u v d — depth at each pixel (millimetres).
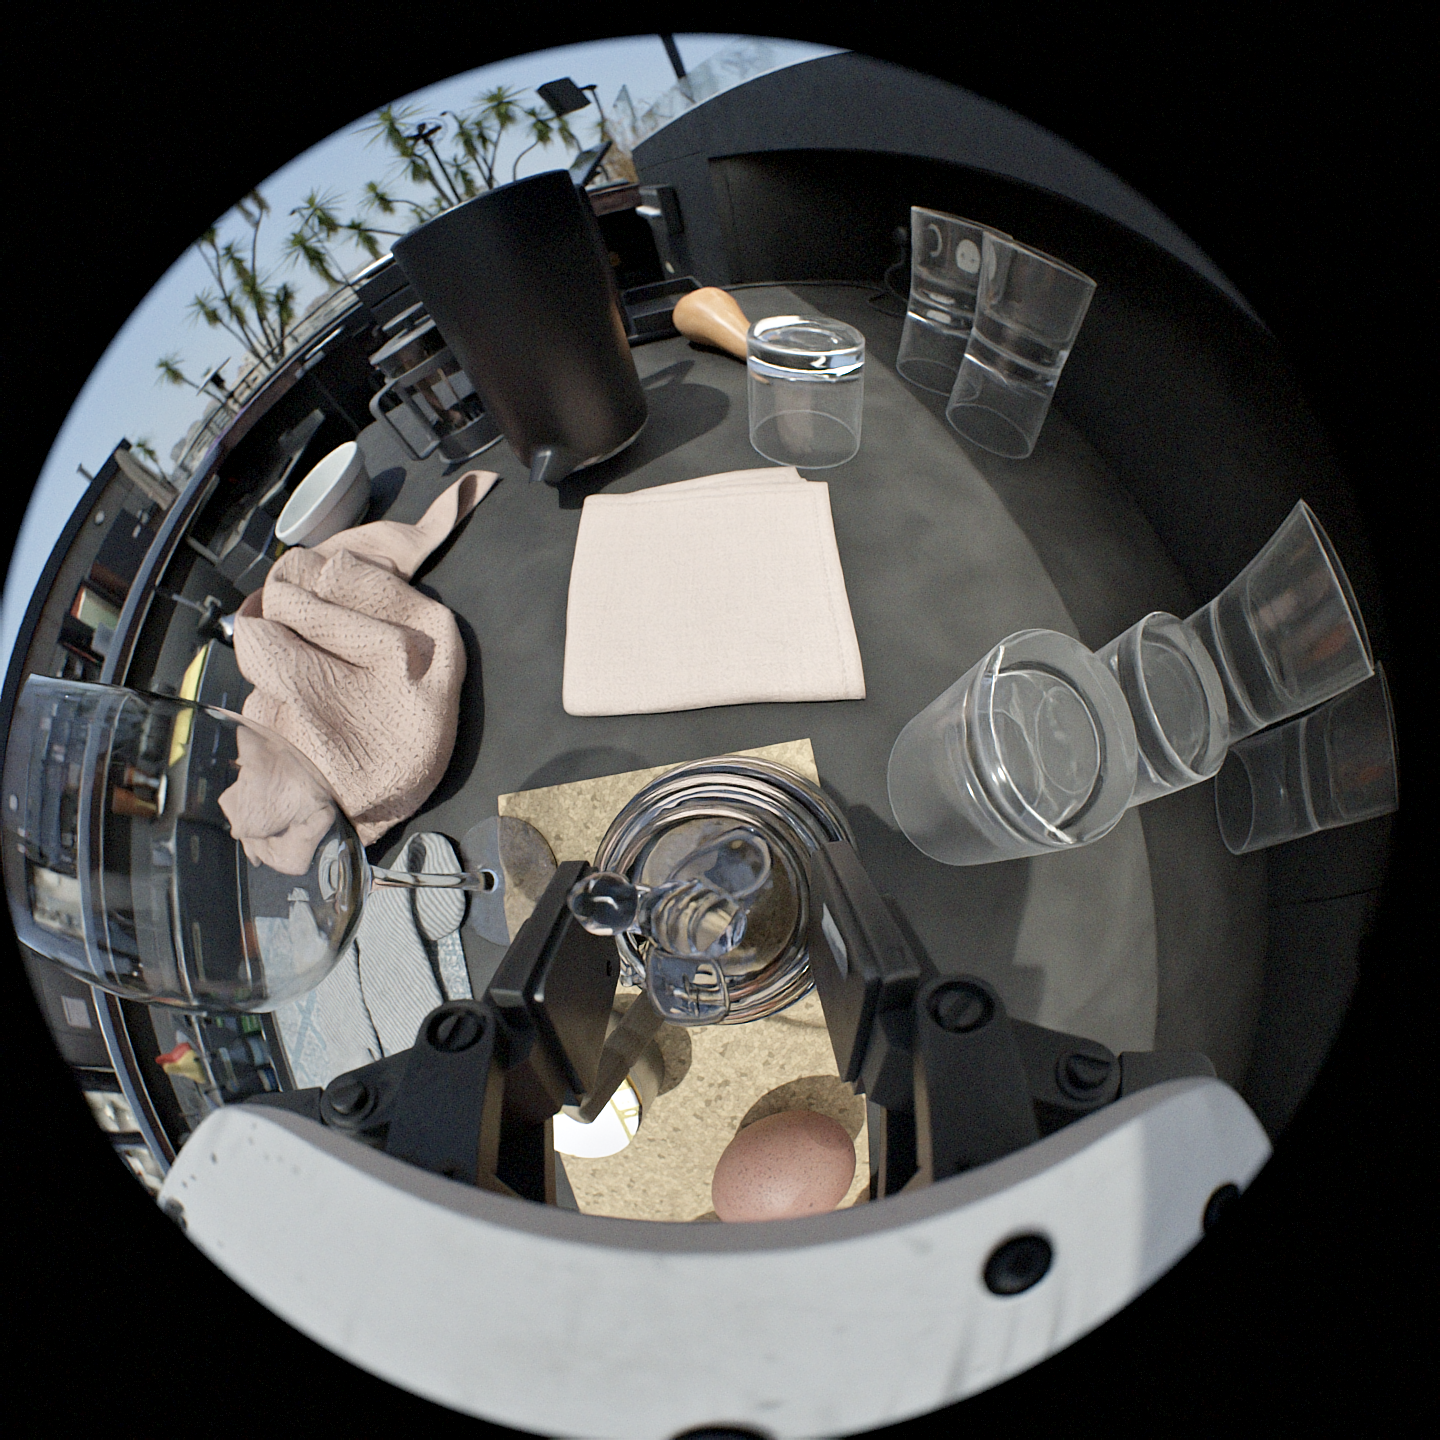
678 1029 179
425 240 75
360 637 212
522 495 293
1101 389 180
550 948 61
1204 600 170
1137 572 198
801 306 342
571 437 231
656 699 217
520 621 257
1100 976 146
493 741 237
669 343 339
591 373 194
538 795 221
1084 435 236
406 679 212
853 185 197
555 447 235
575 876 79
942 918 176
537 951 58
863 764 202
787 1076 165
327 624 206
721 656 217
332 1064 189
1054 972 155
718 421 283
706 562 234
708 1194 148
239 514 959
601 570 242
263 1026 585
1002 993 159
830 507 244
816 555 224
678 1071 173
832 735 208
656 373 320
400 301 199
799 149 85
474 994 200
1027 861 174
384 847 232
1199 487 130
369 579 231
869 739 204
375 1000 199
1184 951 130
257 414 675
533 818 218
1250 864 123
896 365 285
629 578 238
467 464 326
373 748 201
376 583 233
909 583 223
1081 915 159
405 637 222
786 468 250
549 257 114
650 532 246
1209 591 162
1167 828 156
